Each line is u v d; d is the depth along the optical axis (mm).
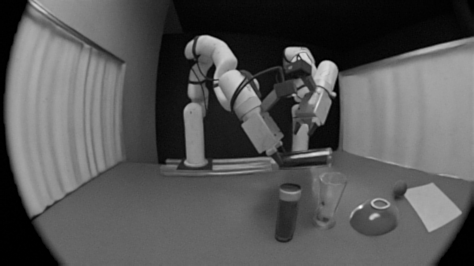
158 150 2454
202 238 277
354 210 300
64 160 236
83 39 311
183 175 655
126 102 905
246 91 396
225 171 703
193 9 1923
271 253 233
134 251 164
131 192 414
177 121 2552
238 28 2630
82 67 366
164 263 165
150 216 317
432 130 337
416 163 418
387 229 178
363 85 860
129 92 946
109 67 591
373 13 1534
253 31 2752
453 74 186
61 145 234
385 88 670
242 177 690
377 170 564
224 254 230
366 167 638
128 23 767
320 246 228
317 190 514
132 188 444
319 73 458
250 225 344
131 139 963
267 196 508
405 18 1241
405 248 86
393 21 1487
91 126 452
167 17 1972
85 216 173
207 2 1796
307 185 569
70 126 301
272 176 695
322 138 3212
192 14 2054
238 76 412
